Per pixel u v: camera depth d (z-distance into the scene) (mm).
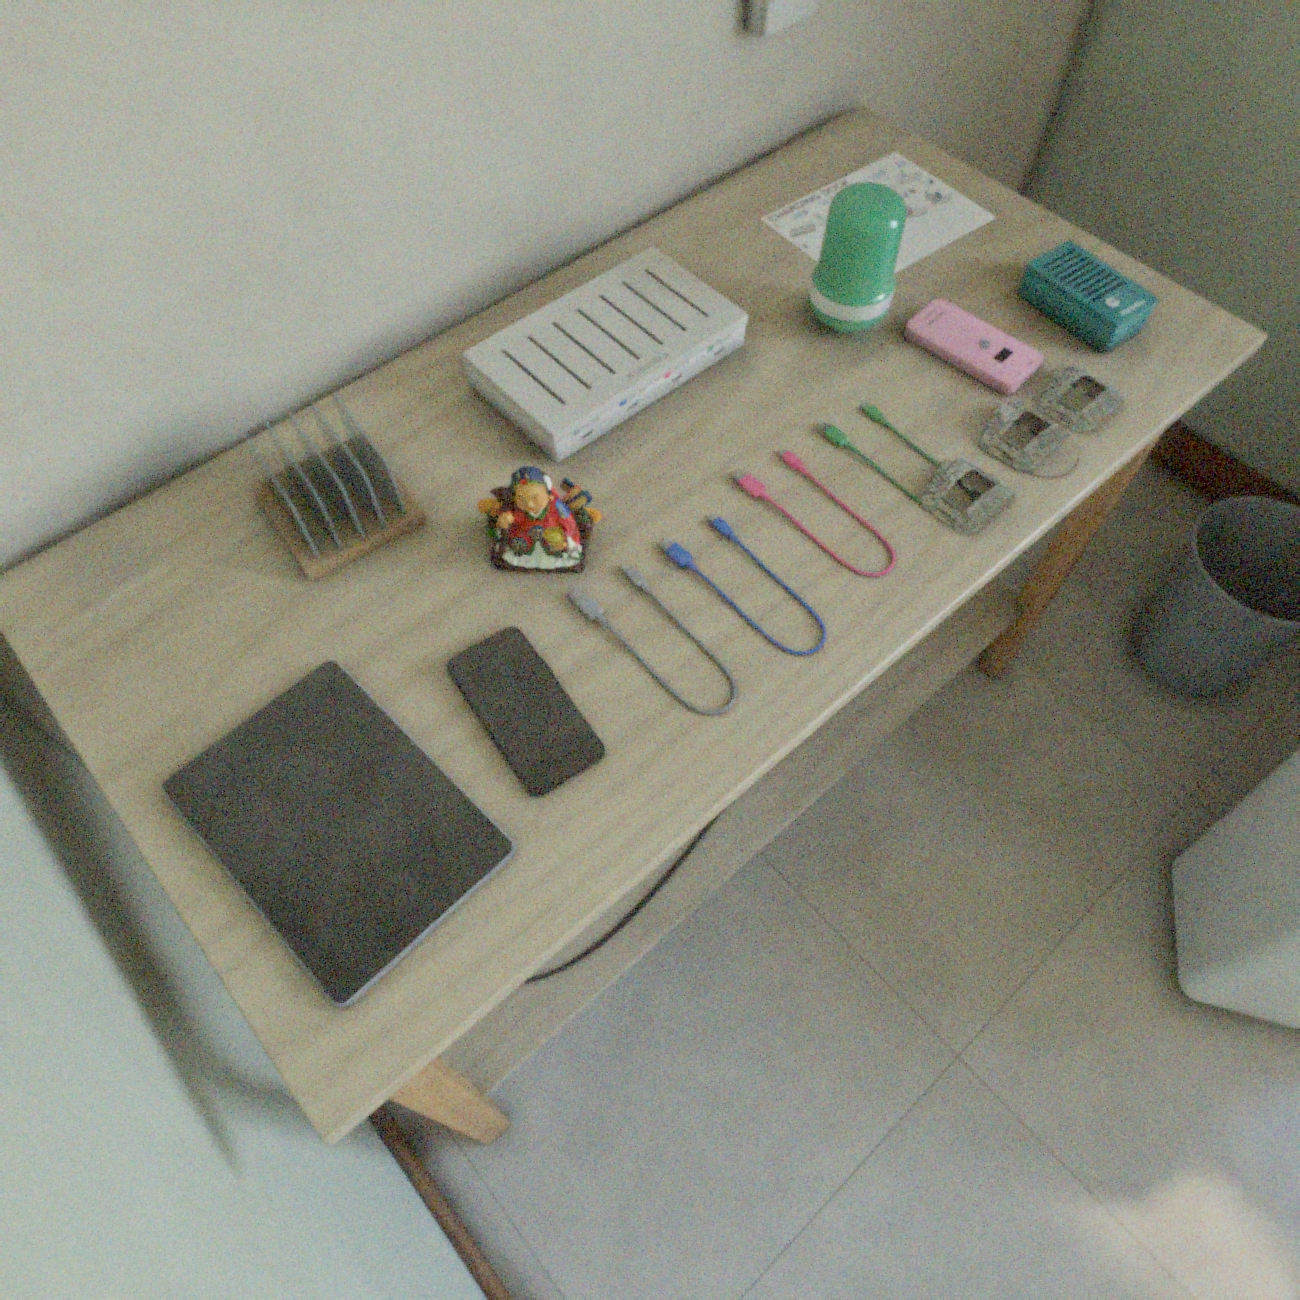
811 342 1029
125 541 886
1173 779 1567
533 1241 1229
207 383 904
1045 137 1723
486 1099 1173
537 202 1031
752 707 798
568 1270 1213
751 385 995
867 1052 1348
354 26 779
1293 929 1116
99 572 867
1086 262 1036
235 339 894
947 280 1083
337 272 920
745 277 1084
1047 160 1745
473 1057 1157
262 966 688
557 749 767
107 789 758
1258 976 1214
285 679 810
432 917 697
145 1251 464
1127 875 1483
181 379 883
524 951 694
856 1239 1232
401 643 829
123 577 865
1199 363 1015
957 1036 1360
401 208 922
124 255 775
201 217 797
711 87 1092
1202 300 1067
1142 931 1438
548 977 1206
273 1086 896
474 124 915
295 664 818
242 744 768
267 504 889
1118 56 1552
